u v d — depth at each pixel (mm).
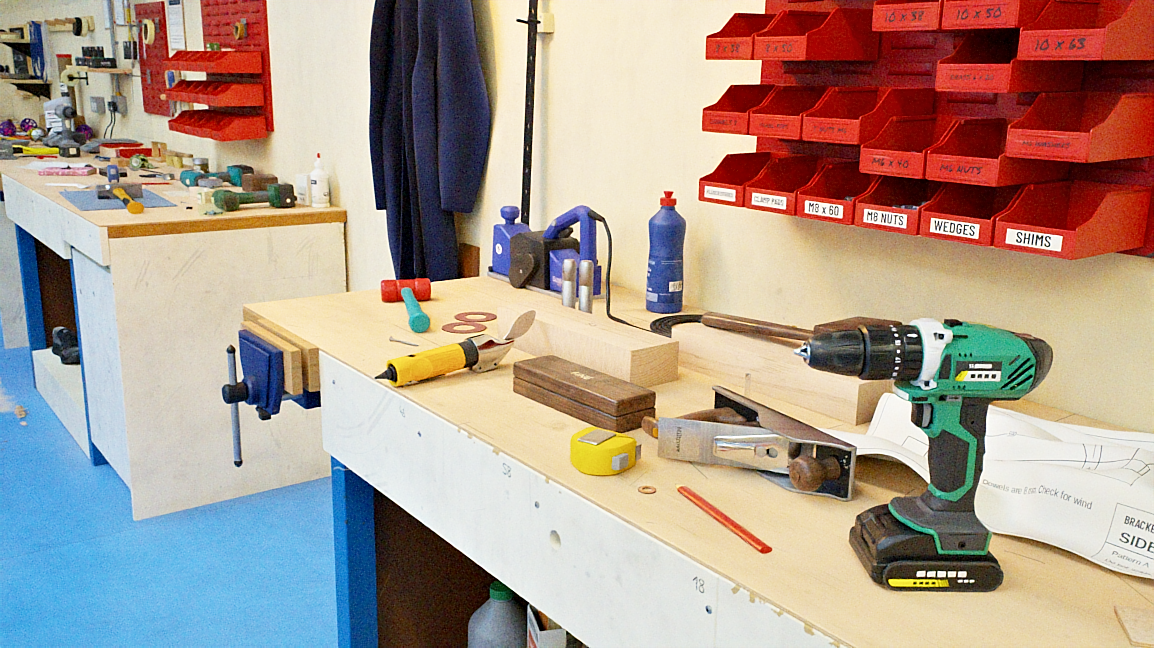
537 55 2348
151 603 2638
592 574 1126
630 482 1155
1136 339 1353
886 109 1458
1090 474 1024
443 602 1949
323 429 1714
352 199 3261
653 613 1046
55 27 6318
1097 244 1240
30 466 3507
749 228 1883
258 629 2523
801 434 1136
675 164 2021
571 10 2225
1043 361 895
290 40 3490
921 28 1335
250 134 3697
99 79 5708
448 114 2513
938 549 922
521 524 1235
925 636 853
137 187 3410
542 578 1212
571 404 1363
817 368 906
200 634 2499
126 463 3093
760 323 1539
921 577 922
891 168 1399
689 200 2002
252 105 3680
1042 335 1455
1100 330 1389
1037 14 1253
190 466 3170
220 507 3207
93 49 5150
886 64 1584
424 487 1435
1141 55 1206
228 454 3234
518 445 1262
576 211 2028
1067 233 1215
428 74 2492
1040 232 1240
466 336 1768
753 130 1592
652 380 1506
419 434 1422
